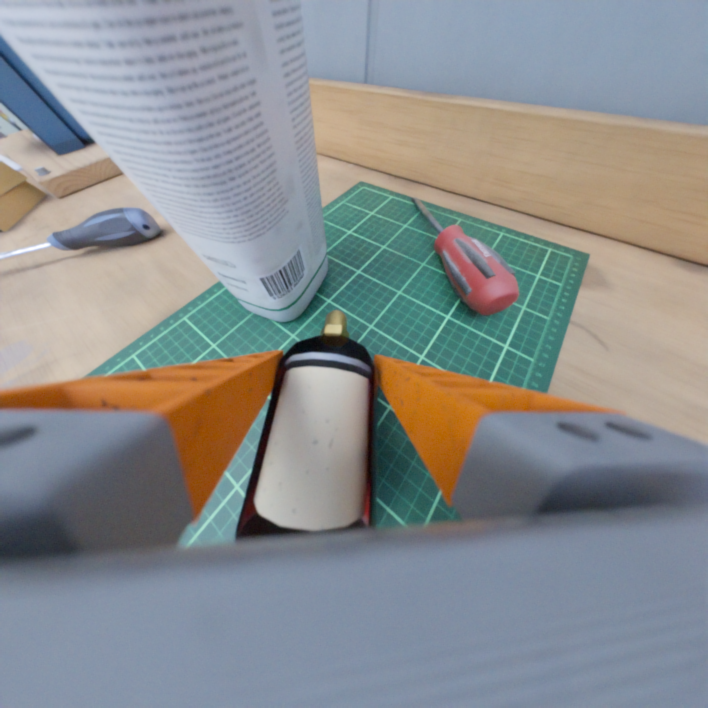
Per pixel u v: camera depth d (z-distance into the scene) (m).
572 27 0.132
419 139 0.211
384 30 0.182
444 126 0.192
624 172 0.150
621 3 0.119
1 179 0.232
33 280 0.188
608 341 0.133
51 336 0.155
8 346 0.152
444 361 0.128
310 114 0.081
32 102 0.247
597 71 0.138
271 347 0.138
